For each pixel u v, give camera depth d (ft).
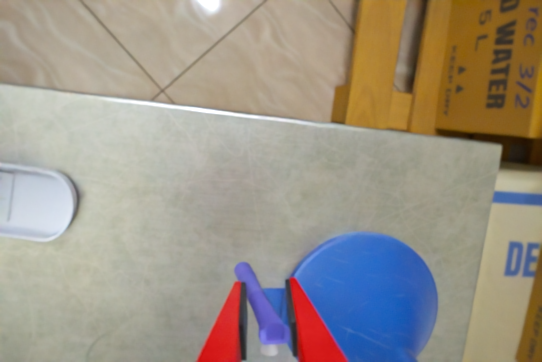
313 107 3.489
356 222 1.086
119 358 1.054
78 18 3.175
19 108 0.948
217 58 3.341
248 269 0.694
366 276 0.991
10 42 3.138
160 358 1.067
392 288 0.975
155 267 1.035
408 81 3.562
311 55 3.431
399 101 3.243
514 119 2.396
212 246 1.046
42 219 0.980
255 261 1.065
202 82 3.351
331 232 1.081
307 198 1.061
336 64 3.466
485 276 2.534
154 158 1.000
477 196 1.119
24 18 3.128
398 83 3.553
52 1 3.137
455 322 1.160
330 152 1.052
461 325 1.164
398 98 3.239
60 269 1.007
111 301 1.032
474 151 1.101
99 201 0.997
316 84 3.467
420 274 1.060
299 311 0.545
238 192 1.036
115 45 3.233
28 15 3.129
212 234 1.042
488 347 2.601
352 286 0.981
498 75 2.544
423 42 3.160
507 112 2.453
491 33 2.628
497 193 2.477
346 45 3.456
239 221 1.046
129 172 0.997
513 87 2.417
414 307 0.972
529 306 2.576
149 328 1.053
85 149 0.978
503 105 2.489
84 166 0.982
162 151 1.000
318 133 1.042
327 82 3.477
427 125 3.226
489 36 2.645
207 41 3.314
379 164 1.073
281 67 3.413
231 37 3.333
